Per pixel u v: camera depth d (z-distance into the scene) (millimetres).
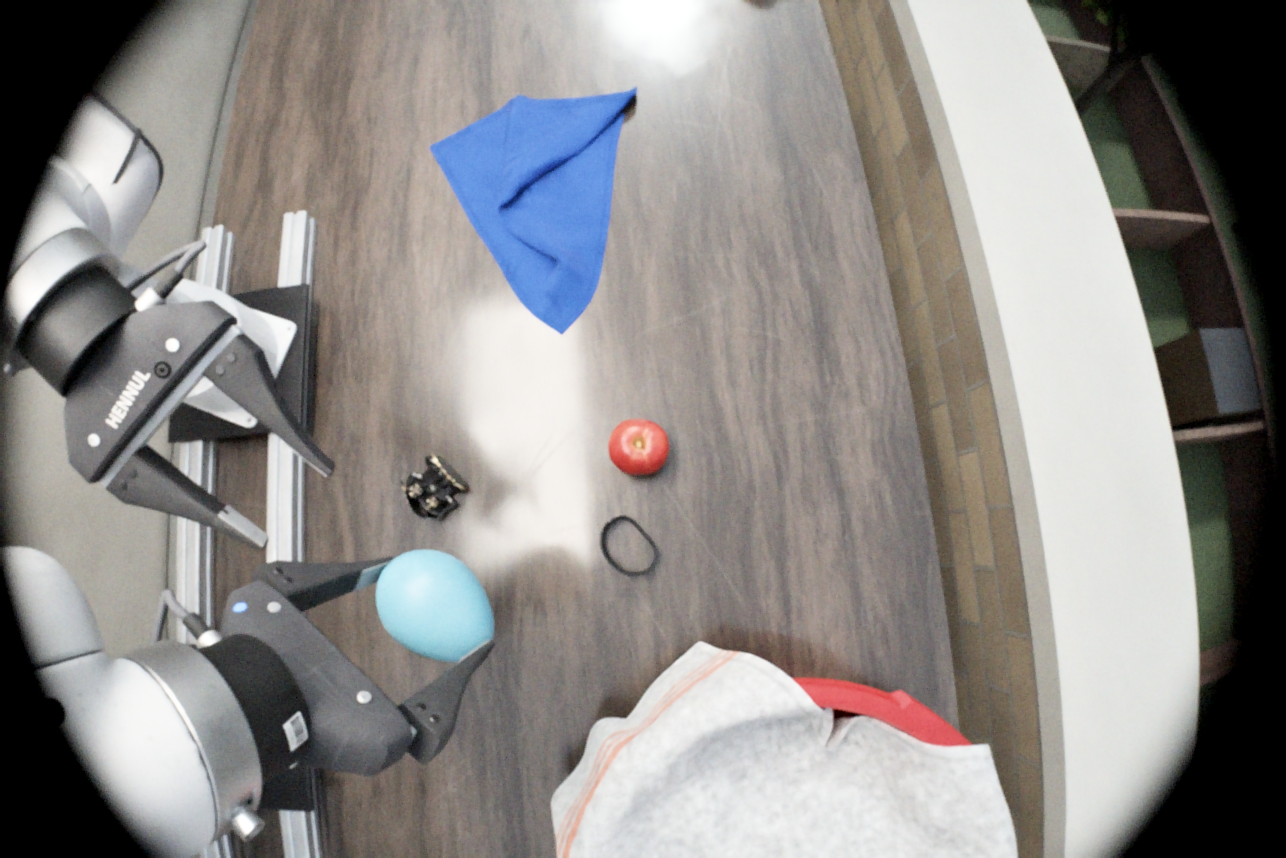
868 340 650
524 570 607
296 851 528
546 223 677
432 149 707
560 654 590
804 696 444
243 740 176
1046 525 804
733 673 476
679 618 595
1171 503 805
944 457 1133
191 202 1520
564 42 738
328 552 613
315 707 217
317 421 642
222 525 276
